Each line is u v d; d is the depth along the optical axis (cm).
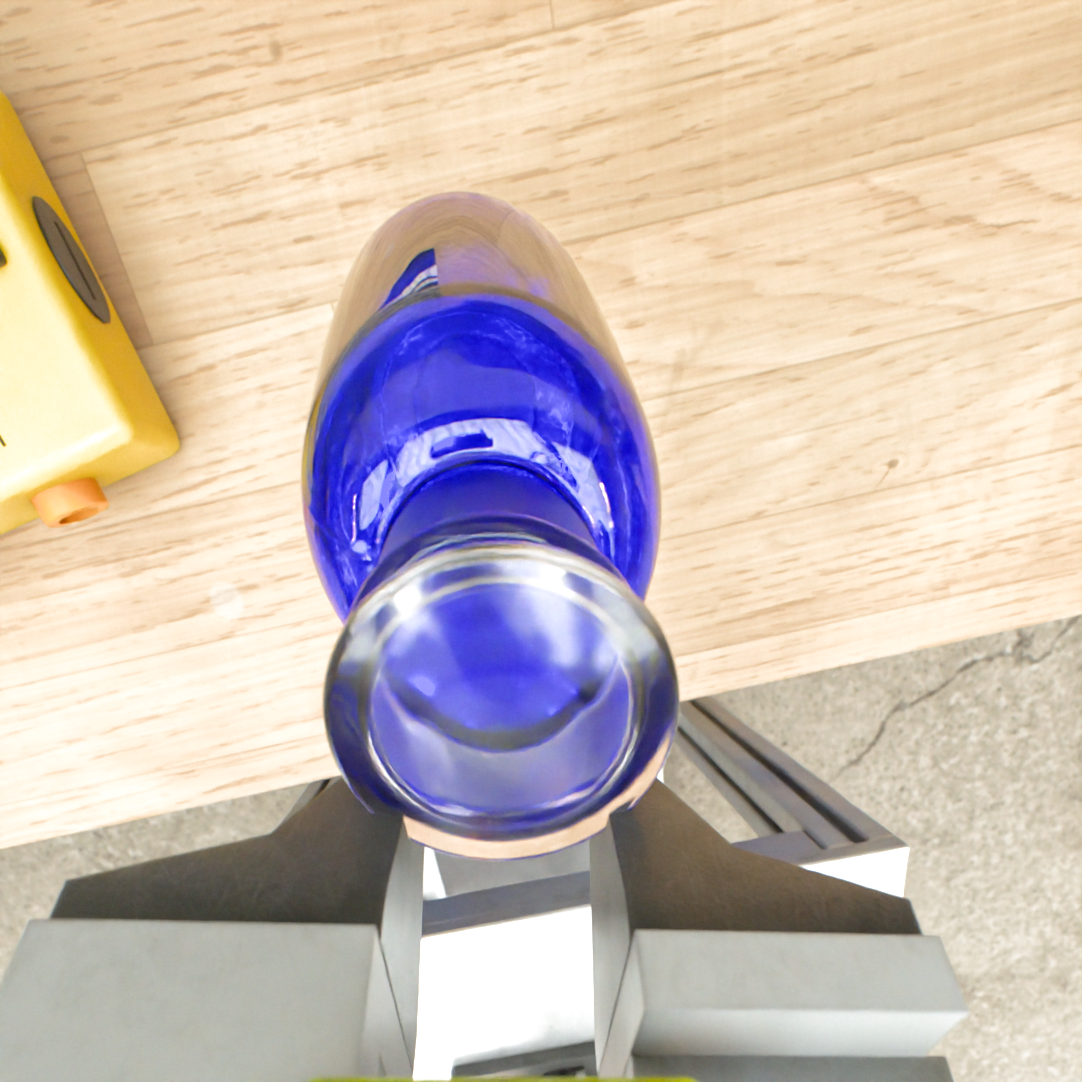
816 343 24.8
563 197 22.3
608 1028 10.2
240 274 22.7
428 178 21.8
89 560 26.6
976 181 22.9
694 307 24.0
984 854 133.7
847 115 21.8
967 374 25.6
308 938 7.8
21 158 19.4
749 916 8.8
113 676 28.9
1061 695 117.8
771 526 27.8
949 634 30.6
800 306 24.2
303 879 8.6
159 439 22.8
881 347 25.0
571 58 20.7
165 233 22.0
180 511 26.0
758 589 29.0
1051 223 23.6
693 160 22.1
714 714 66.8
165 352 23.6
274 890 8.4
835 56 21.1
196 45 20.0
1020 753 122.9
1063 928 145.0
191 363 23.8
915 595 29.6
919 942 8.4
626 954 8.7
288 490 25.9
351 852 9.1
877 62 21.3
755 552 28.3
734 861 9.5
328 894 8.5
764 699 114.2
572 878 42.4
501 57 20.6
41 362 19.9
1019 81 21.7
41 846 117.8
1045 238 23.8
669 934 8.2
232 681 29.3
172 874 8.5
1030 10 20.9
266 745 30.9
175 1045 7.0
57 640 28.0
